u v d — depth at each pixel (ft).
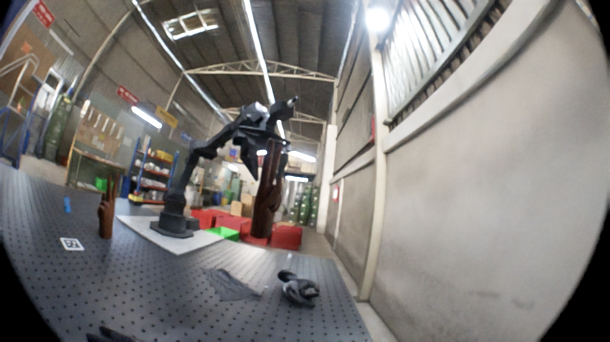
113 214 1.063
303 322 0.794
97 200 1.553
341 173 14.206
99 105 8.024
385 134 6.836
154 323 0.373
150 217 2.112
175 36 21.575
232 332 0.569
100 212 0.913
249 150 1.217
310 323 0.786
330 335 0.648
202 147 1.878
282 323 0.761
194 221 2.416
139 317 0.347
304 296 1.135
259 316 0.803
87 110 6.890
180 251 1.442
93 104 7.421
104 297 0.292
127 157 11.466
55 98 5.878
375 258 5.200
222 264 1.555
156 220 2.109
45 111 4.557
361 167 9.487
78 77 8.992
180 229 1.956
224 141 1.897
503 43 1.337
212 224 11.668
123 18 12.676
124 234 1.193
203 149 1.911
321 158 39.322
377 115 7.129
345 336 0.628
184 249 1.536
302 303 0.997
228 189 35.504
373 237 5.494
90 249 0.571
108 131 9.173
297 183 37.354
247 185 49.312
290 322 0.783
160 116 15.713
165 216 1.871
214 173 29.452
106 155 9.054
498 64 1.585
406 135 4.822
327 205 20.127
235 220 12.995
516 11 0.860
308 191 29.755
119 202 2.087
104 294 0.312
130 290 0.510
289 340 0.588
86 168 6.937
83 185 5.957
